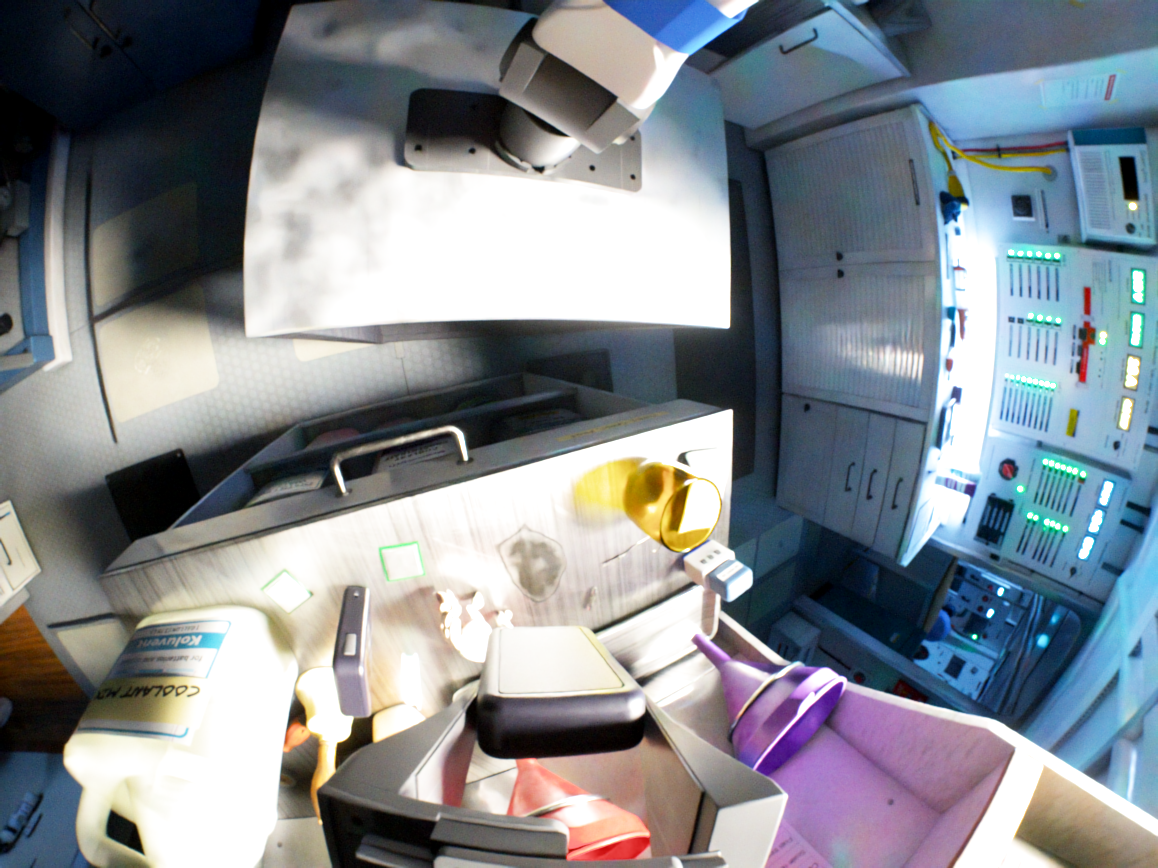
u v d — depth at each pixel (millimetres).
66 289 465
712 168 321
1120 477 505
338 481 325
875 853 175
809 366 1608
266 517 295
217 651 196
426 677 359
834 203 1212
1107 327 485
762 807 64
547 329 774
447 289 258
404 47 182
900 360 1179
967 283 1099
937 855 106
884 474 1350
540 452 379
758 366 1763
